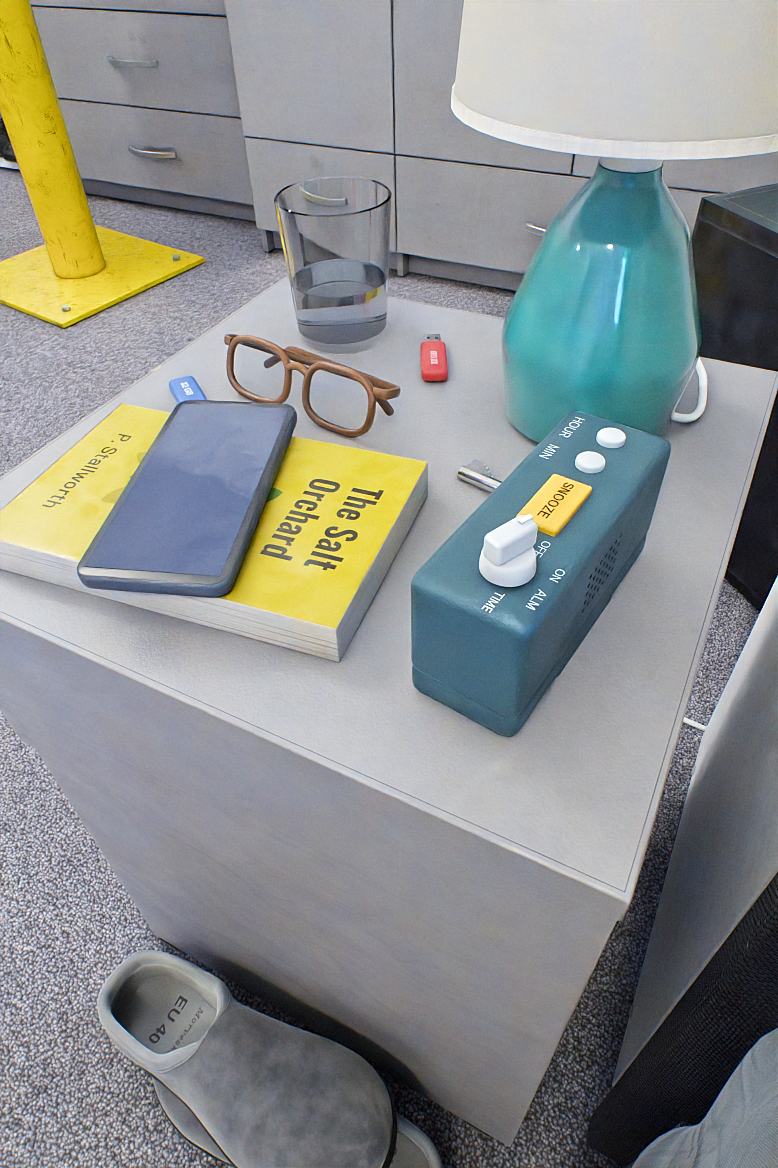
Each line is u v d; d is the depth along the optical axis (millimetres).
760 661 617
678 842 755
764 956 302
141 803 475
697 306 410
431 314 587
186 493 379
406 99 1546
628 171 368
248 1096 525
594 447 334
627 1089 486
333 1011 594
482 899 328
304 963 540
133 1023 638
